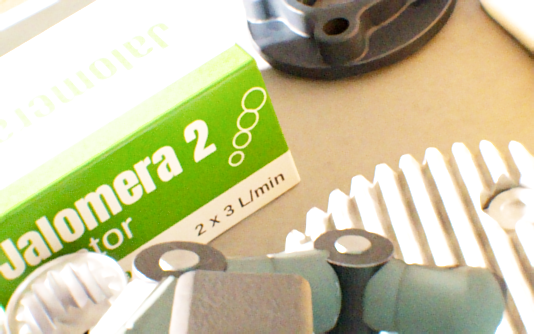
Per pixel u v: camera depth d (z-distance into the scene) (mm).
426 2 549
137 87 468
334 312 193
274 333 120
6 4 1955
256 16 571
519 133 494
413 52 538
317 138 524
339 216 437
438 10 543
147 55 481
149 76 471
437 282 190
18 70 498
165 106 455
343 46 528
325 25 537
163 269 187
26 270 455
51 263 444
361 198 441
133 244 476
